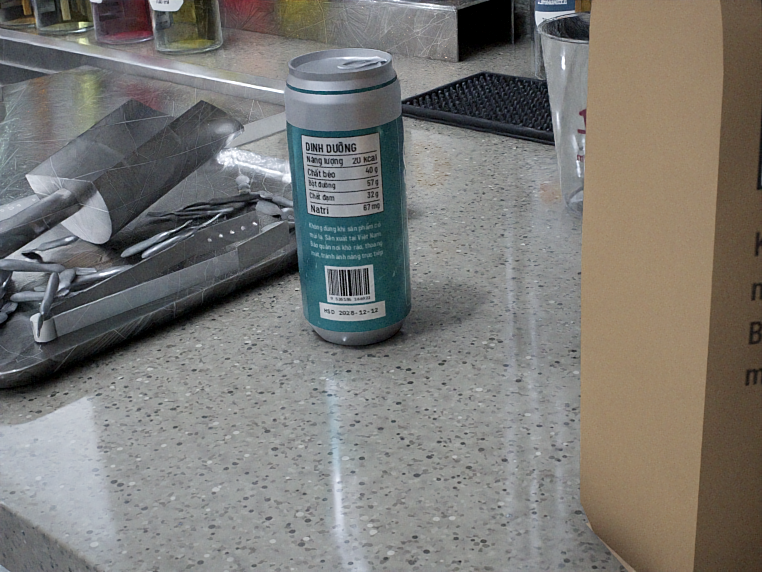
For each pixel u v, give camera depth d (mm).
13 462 531
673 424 380
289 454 525
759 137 324
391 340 622
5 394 590
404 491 493
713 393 355
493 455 515
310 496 494
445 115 973
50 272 705
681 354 366
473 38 1263
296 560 455
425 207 802
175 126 750
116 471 520
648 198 372
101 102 1136
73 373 607
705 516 374
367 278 596
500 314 643
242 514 485
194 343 631
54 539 477
